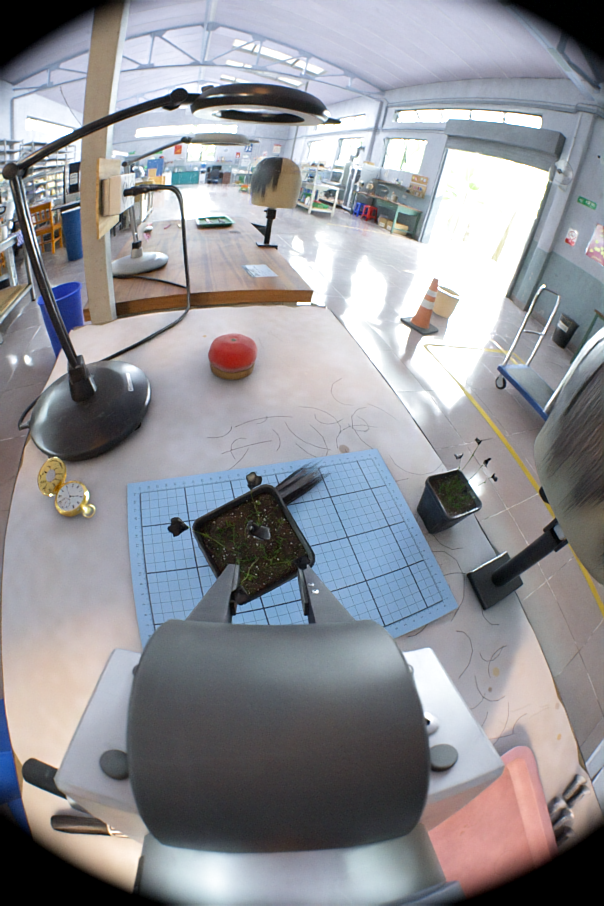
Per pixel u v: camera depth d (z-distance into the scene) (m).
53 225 2.946
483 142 3.524
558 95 1.688
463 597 0.295
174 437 0.377
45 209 2.587
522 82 2.033
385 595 0.287
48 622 0.196
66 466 0.315
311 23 2.477
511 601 0.293
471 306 3.409
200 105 0.172
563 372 2.844
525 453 1.674
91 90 0.195
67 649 0.187
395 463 0.410
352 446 0.417
